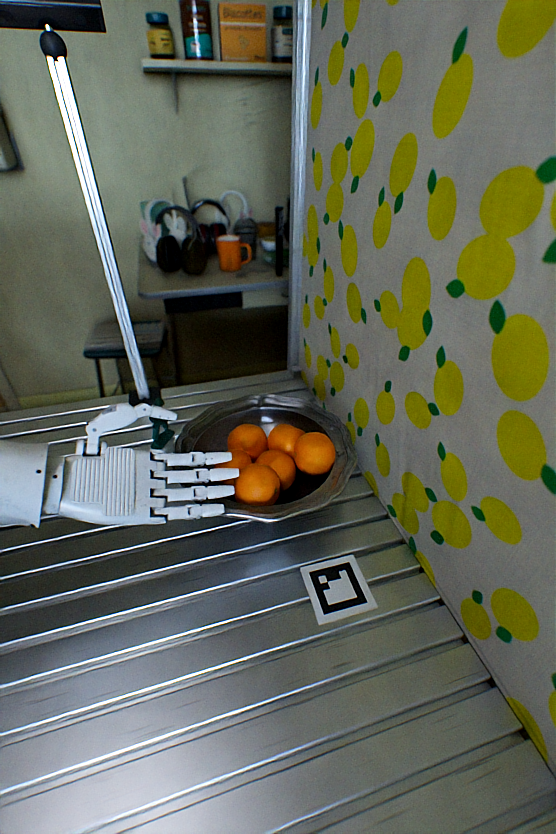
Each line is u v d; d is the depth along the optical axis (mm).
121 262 1676
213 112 1455
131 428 692
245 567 479
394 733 351
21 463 324
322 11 479
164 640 414
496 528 344
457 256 332
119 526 531
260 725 355
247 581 469
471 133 296
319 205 587
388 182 409
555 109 234
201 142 1500
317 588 458
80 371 1918
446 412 383
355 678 395
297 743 345
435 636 416
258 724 356
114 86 1340
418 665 394
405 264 406
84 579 467
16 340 1751
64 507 355
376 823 306
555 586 294
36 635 417
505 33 256
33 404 1947
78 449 377
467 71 290
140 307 1811
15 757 337
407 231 393
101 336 1537
